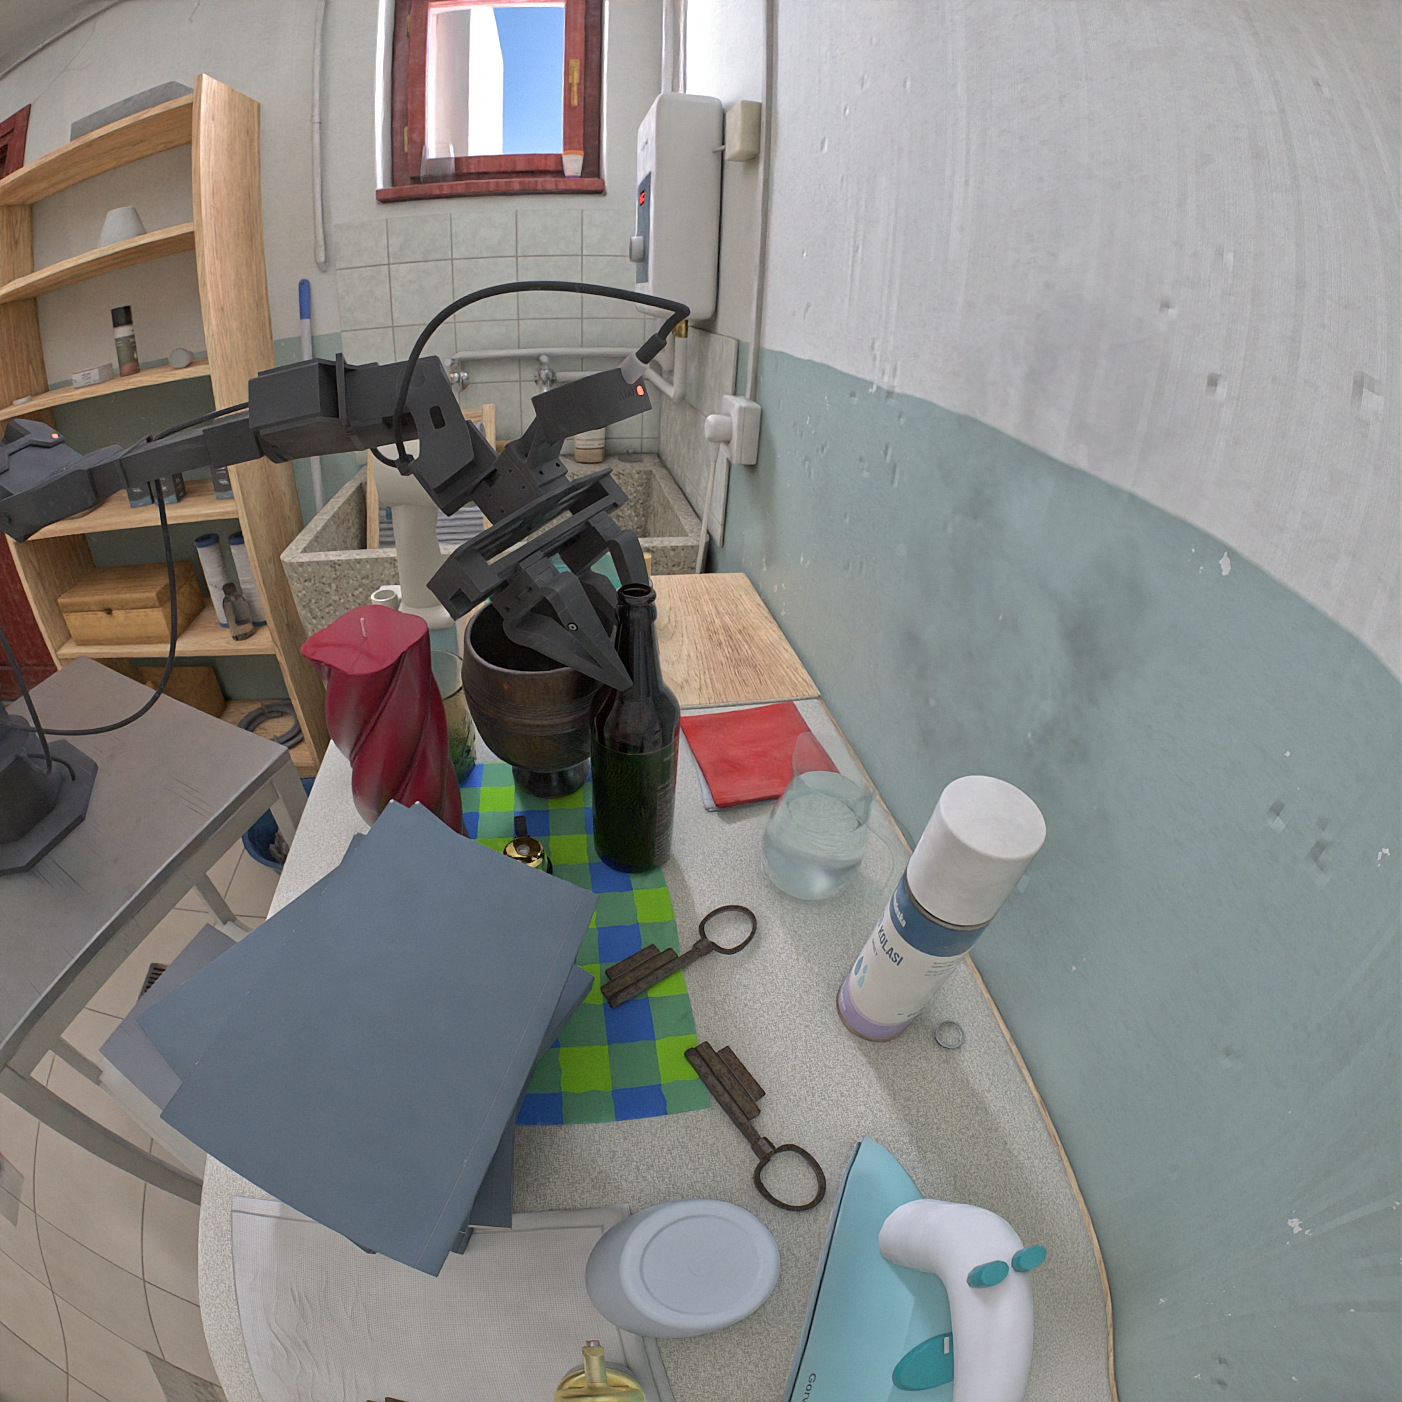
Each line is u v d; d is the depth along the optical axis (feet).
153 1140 2.205
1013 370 1.038
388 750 1.098
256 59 3.038
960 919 0.770
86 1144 0.878
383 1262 0.585
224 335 3.421
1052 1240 0.509
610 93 3.620
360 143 3.570
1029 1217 0.581
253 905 4.063
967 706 1.264
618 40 3.404
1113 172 0.661
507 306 4.328
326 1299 0.483
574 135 4.043
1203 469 0.636
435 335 4.364
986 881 0.723
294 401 0.994
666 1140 0.847
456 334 4.382
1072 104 0.684
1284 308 0.430
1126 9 0.435
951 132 1.045
